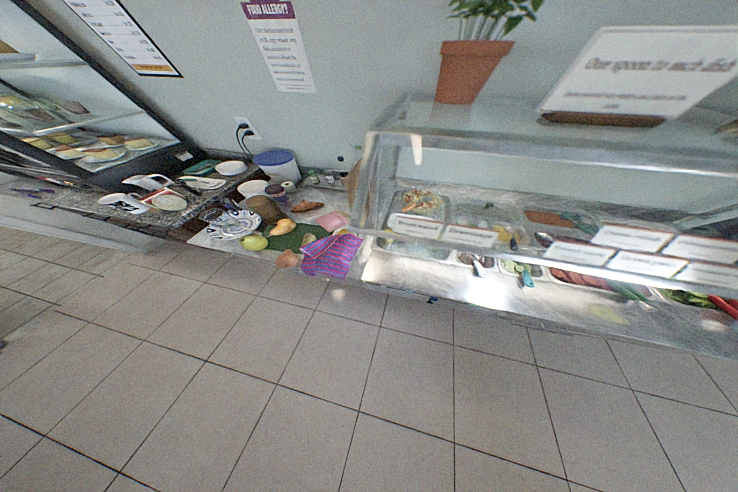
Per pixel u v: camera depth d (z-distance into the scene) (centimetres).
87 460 74.6
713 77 21.0
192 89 65.0
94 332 107.7
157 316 114.2
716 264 23.3
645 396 89.3
